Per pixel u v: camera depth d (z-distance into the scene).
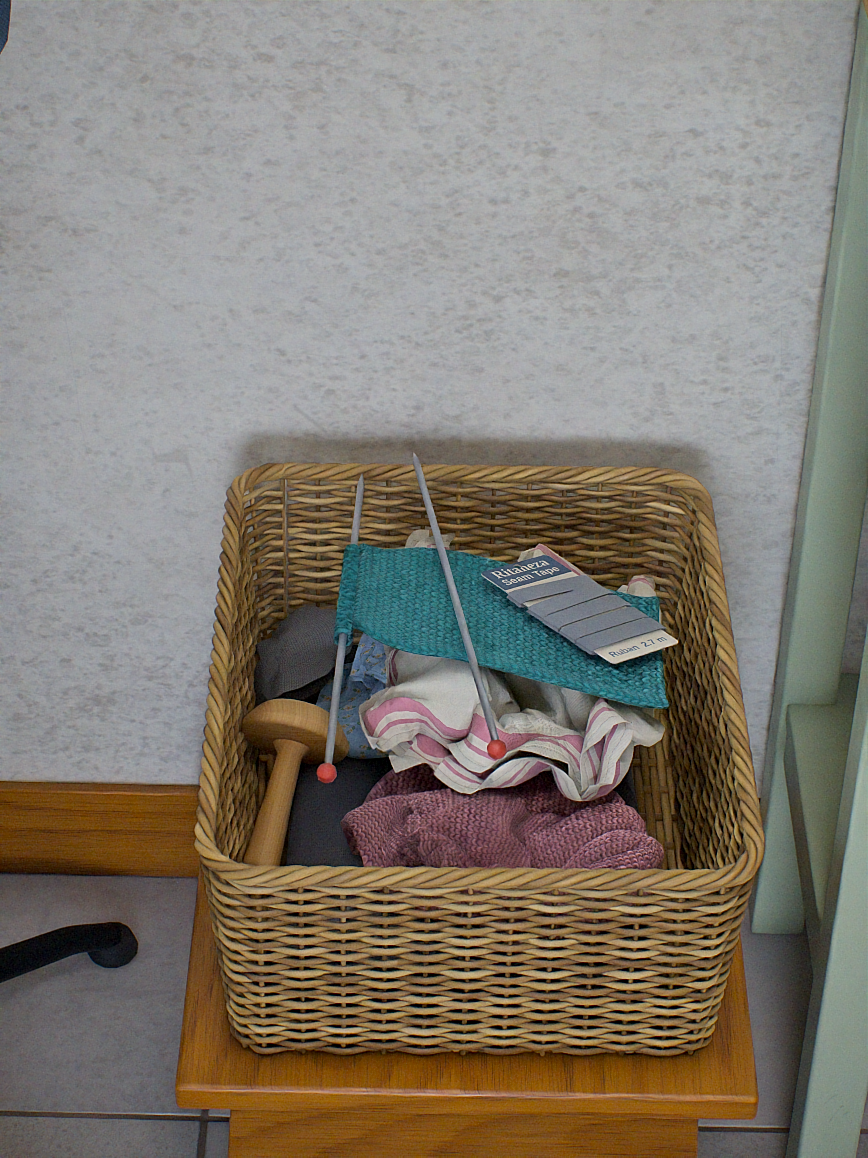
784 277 1.690
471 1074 1.516
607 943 1.460
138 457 1.778
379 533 1.815
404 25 1.587
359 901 1.431
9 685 1.898
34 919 1.958
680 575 1.739
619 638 1.537
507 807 1.521
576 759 1.510
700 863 1.591
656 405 1.750
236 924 1.448
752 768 1.492
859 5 1.577
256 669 1.709
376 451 1.774
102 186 1.655
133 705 1.909
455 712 1.514
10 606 1.855
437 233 1.673
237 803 1.574
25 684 1.898
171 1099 1.824
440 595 1.569
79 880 1.992
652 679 1.526
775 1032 1.885
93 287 1.699
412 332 1.717
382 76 1.608
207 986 1.566
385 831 1.557
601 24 1.586
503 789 1.565
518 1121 1.572
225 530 1.656
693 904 1.434
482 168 1.645
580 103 1.617
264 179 1.651
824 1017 1.623
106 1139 1.794
